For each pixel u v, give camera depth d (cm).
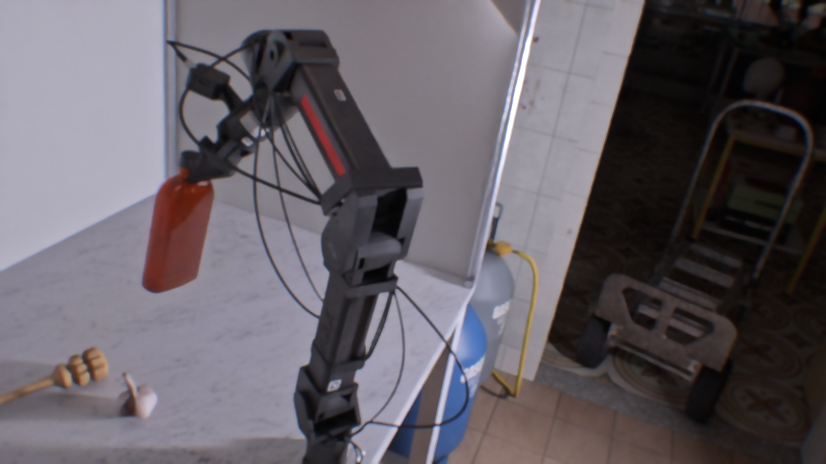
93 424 96.4
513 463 208.9
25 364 105.0
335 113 75.1
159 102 156.0
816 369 249.9
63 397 100.1
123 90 143.7
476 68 130.5
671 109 659.3
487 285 204.2
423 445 164.7
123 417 98.4
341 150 72.9
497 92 130.9
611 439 225.2
